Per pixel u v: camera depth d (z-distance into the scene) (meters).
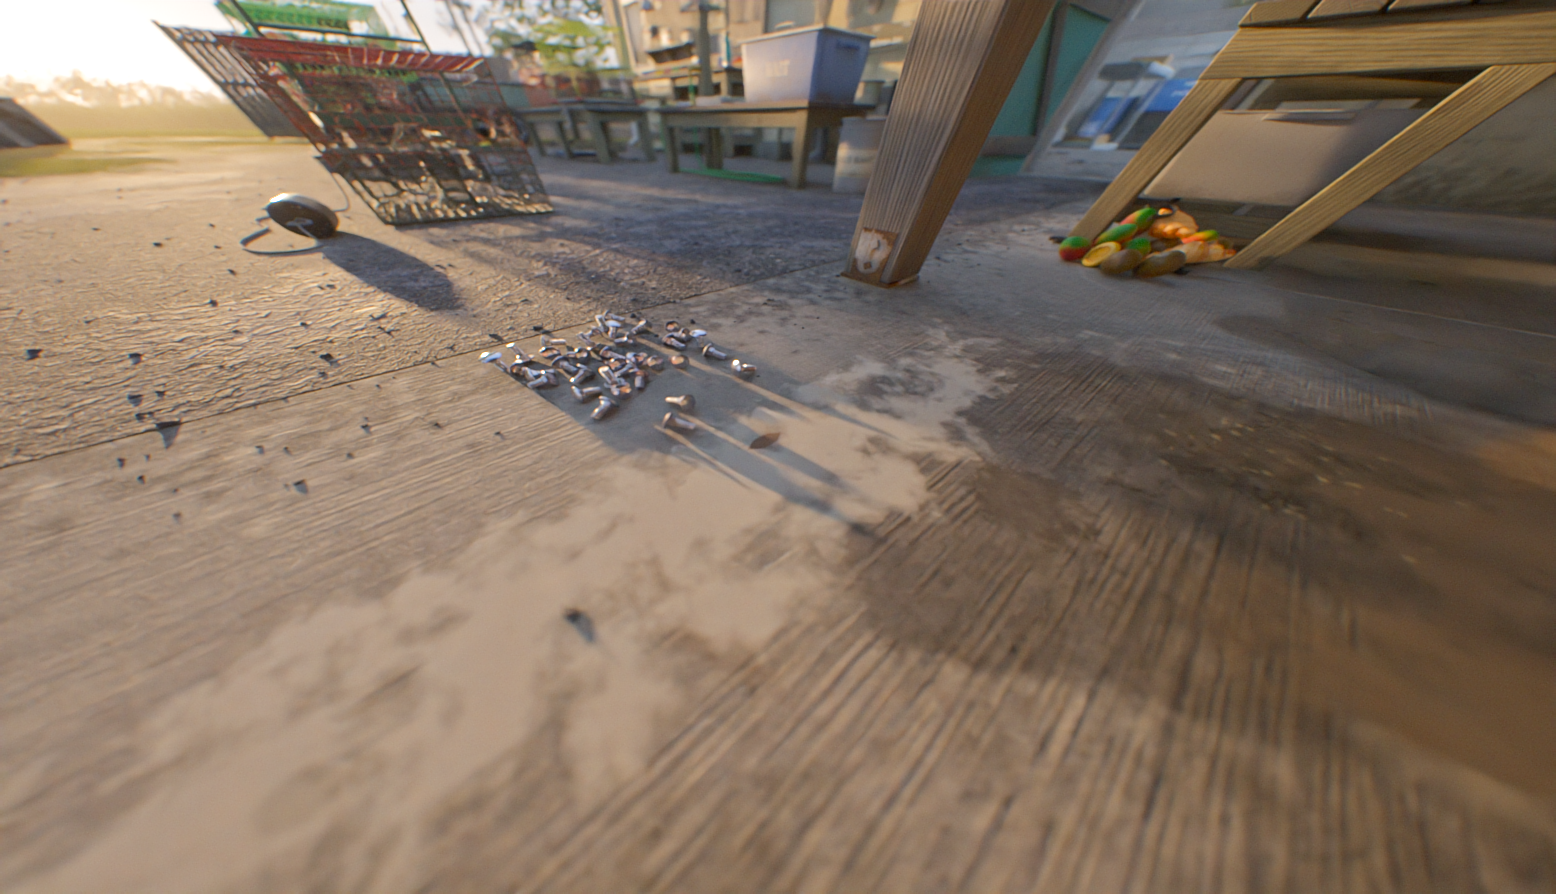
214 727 0.203
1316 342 0.594
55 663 0.226
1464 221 1.466
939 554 0.290
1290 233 0.832
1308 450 0.390
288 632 0.241
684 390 0.468
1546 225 1.415
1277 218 0.870
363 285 0.762
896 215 0.662
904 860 0.168
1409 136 0.676
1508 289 0.812
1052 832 0.175
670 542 0.296
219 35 0.805
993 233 1.209
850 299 0.725
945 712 0.211
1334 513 0.325
